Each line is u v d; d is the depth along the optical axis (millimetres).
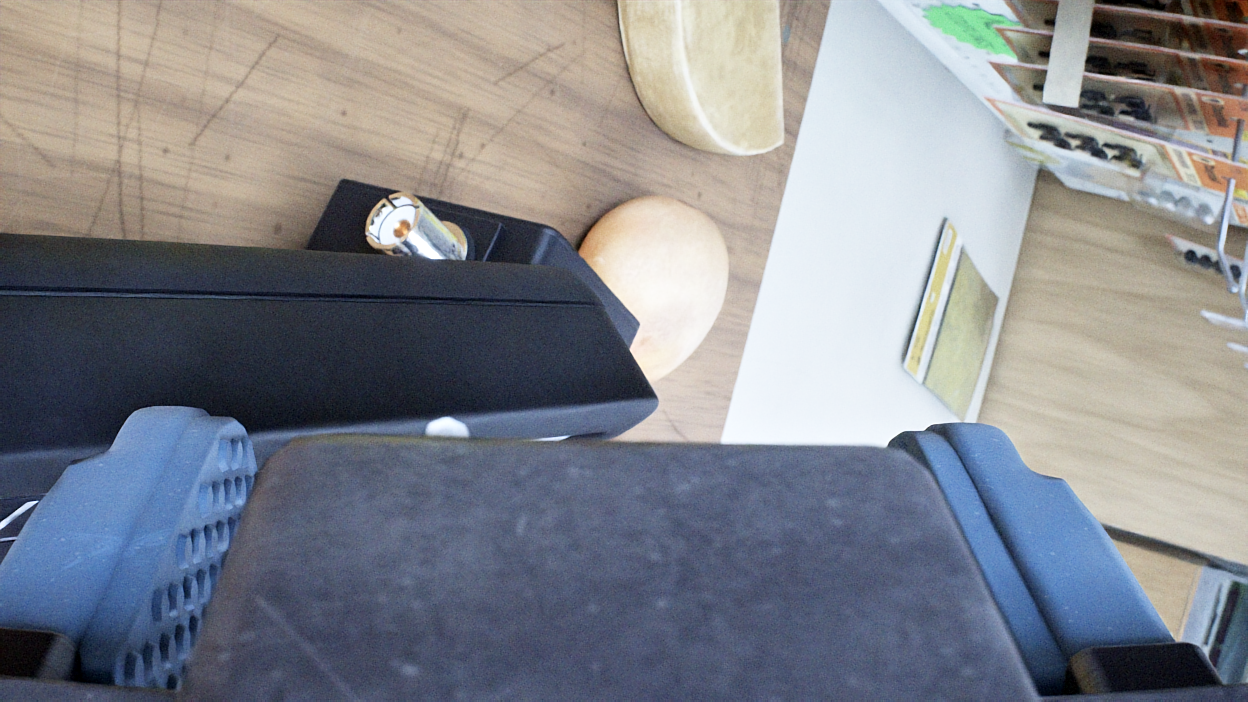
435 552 53
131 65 307
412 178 406
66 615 93
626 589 51
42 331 149
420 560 52
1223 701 79
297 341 185
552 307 246
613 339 257
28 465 140
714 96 491
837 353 1060
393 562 52
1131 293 1405
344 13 364
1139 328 1398
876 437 1188
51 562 99
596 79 476
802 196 935
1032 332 1457
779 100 533
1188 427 1362
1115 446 1401
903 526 56
